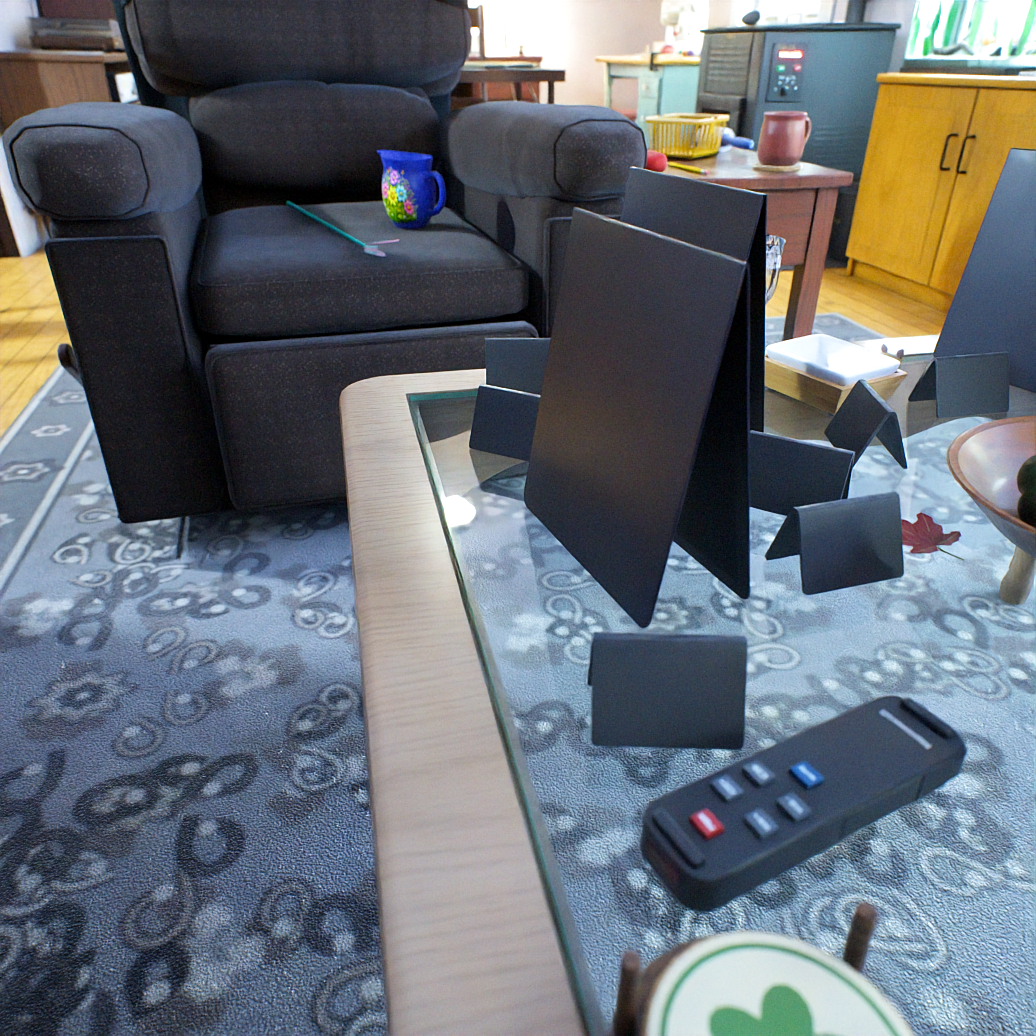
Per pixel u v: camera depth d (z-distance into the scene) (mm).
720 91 3588
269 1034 753
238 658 1209
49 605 1325
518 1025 326
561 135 1302
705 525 589
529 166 1371
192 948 823
